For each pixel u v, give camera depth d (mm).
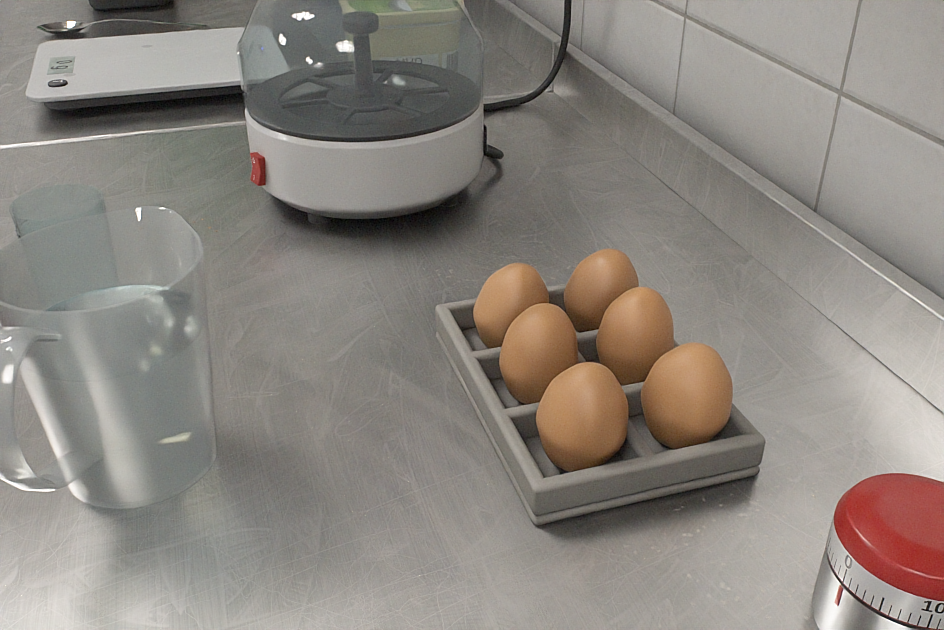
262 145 683
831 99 597
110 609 393
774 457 474
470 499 448
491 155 781
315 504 445
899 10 531
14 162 802
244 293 614
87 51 1007
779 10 634
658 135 760
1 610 393
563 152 823
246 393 521
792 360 548
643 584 403
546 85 928
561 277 632
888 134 554
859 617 355
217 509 443
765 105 666
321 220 701
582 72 885
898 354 530
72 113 907
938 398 506
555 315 477
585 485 427
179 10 1246
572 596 398
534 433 476
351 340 566
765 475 463
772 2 640
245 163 802
